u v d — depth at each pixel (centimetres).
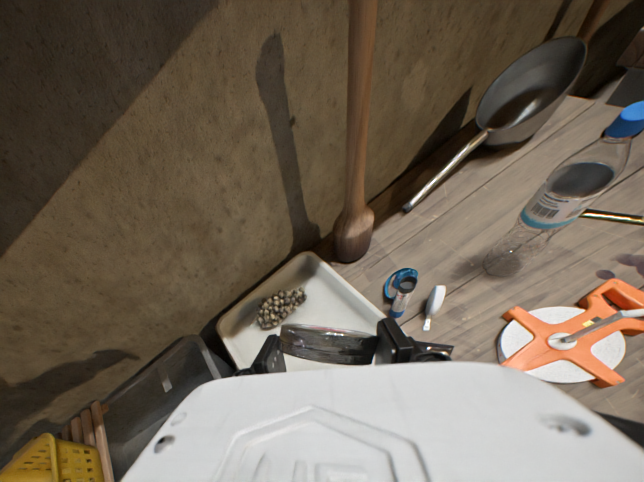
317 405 5.2
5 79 22.5
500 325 37.4
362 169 36.0
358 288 49.1
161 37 24.5
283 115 34.5
